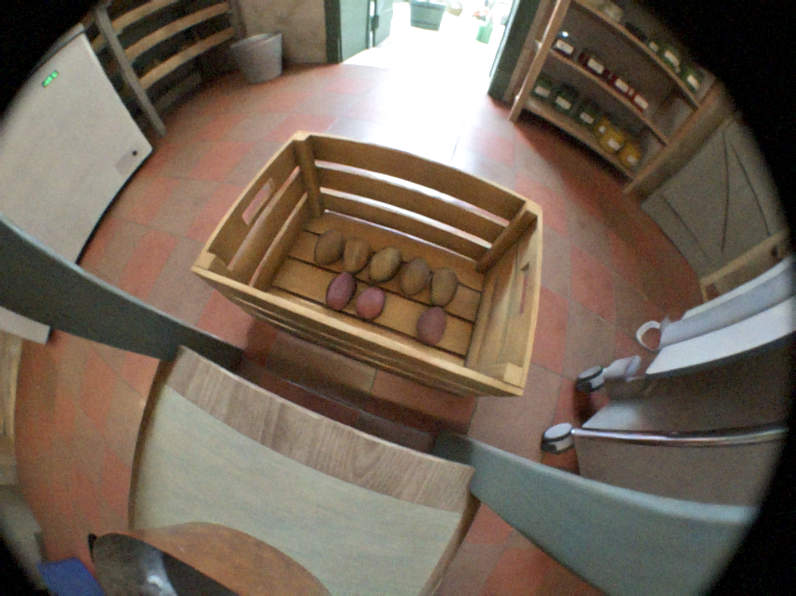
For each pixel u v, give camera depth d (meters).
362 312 0.473
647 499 0.062
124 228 0.583
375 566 0.229
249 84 0.847
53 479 0.304
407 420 0.470
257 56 0.673
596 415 0.382
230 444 0.264
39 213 0.254
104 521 0.322
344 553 0.233
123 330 0.190
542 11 0.279
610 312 0.552
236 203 0.311
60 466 0.335
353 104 0.746
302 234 0.556
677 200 0.499
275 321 0.410
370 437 0.276
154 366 0.473
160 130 0.690
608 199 0.700
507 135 0.740
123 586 0.097
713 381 0.142
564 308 0.546
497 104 0.826
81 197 0.424
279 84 0.824
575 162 0.745
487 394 0.331
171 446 0.256
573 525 0.098
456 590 0.360
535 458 0.450
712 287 0.688
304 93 0.781
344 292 0.478
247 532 0.233
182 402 0.273
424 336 0.466
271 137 0.681
